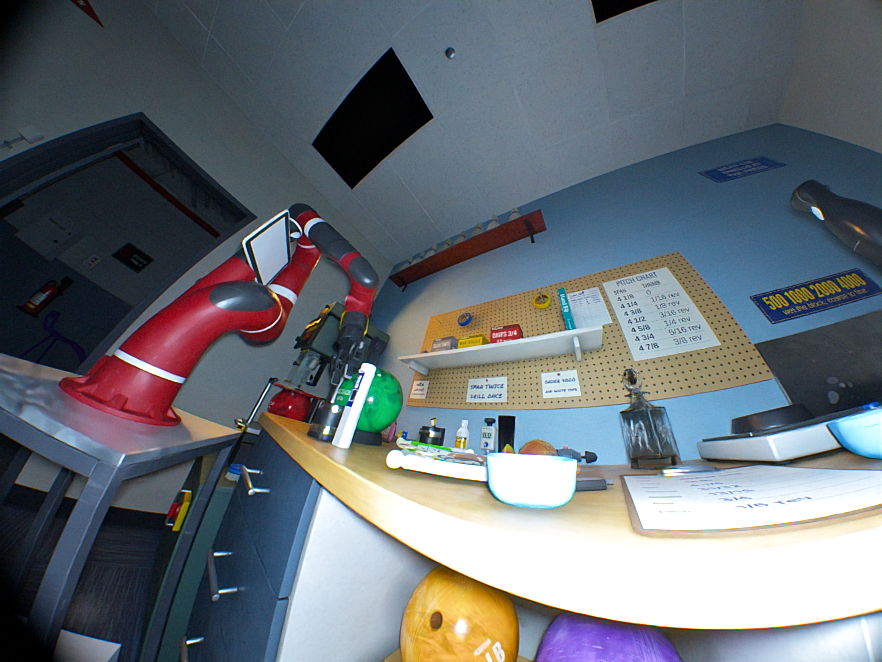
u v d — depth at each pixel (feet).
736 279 1.686
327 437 1.112
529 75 3.194
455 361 2.952
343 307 3.757
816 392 0.772
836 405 0.629
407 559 0.923
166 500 1.477
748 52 1.623
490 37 2.708
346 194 5.859
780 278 1.361
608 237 3.220
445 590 0.661
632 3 1.799
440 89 3.567
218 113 2.978
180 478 1.780
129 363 0.528
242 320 1.129
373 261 7.482
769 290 1.398
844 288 0.855
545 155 4.529
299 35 2.454
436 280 5.488
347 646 0.433
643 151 3.930
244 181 3.708
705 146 3.185
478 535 0.329
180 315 0.771
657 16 1.832
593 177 4.743
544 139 4.223
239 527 0.751
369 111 3.939
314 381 3.551
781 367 1.040
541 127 4.015
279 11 1.994
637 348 1.947
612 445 1.595
